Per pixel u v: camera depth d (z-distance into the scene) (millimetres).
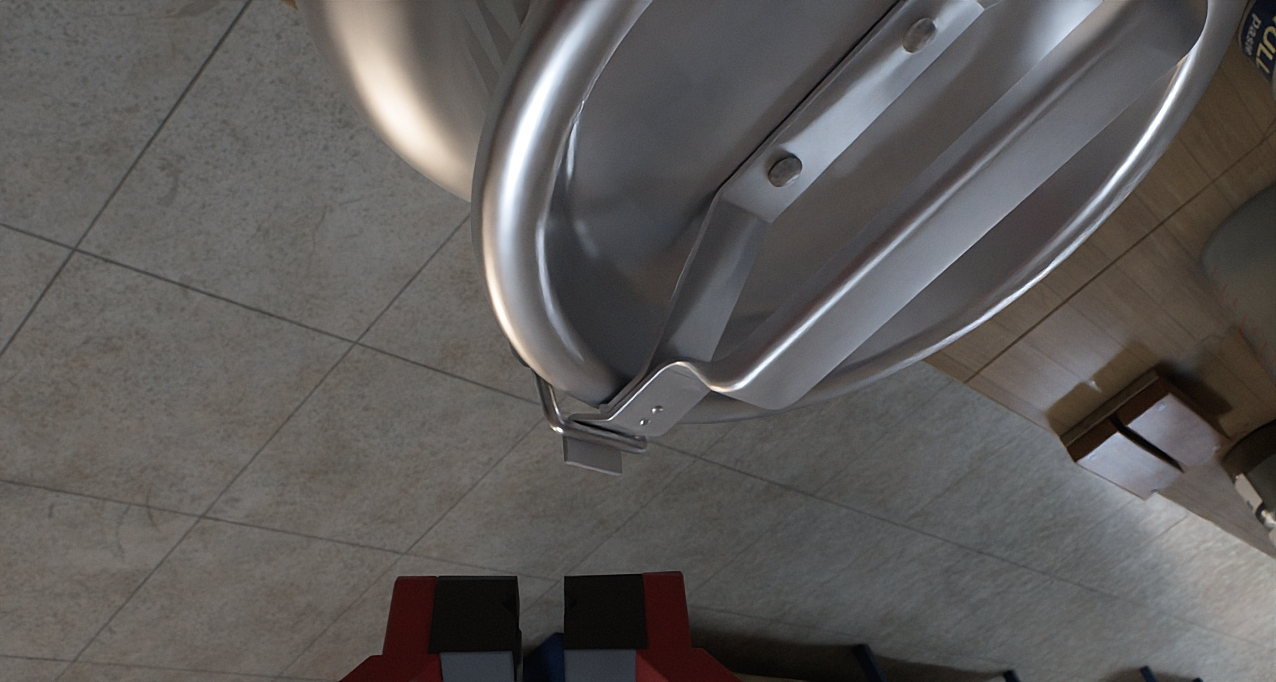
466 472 2471
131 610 2406
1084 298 1009
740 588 3414
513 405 2355
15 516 2070
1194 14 273
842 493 3190
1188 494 1480
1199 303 1095
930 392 2945
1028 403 1122
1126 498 4011
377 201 1831
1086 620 4924
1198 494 1494
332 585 2610
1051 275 961
